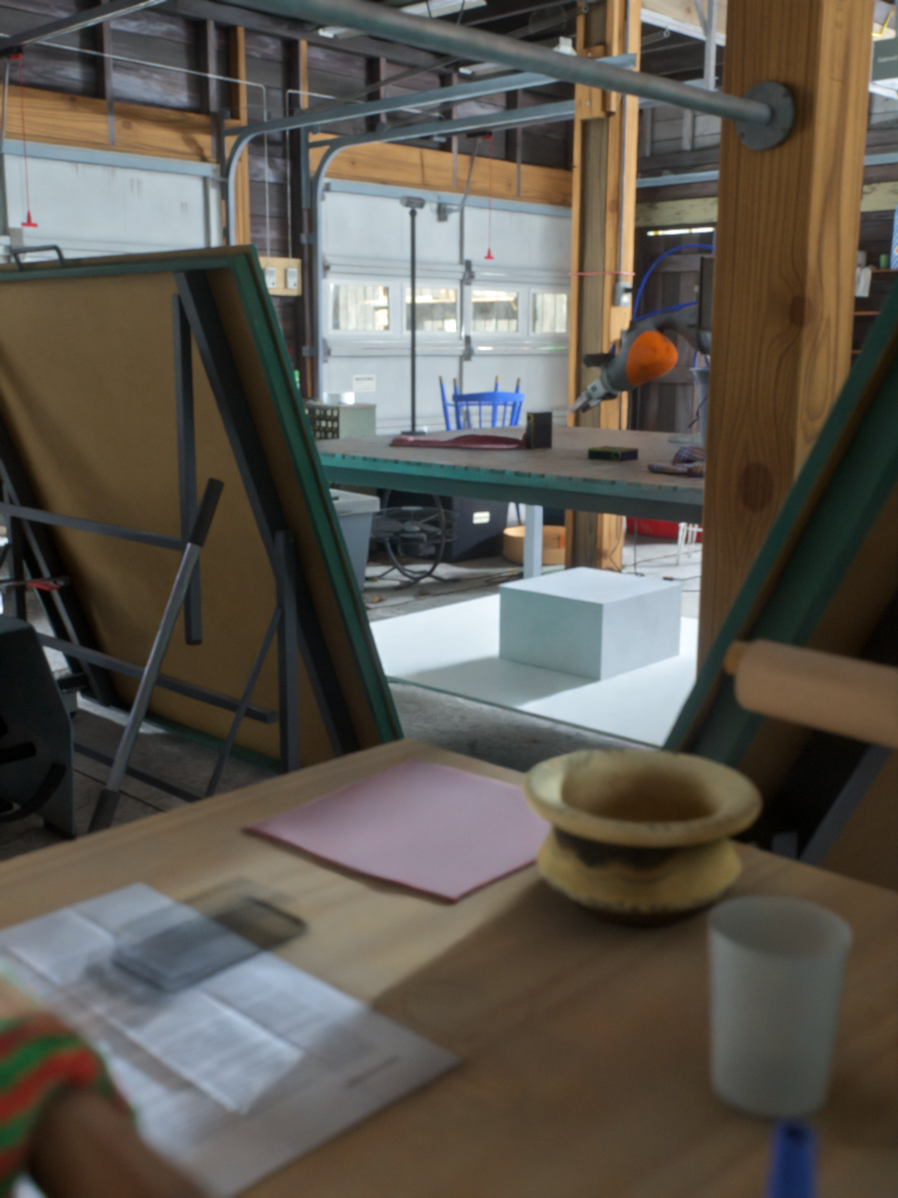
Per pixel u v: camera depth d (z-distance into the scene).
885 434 0.774
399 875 0.843
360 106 6.512
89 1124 0.303
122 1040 0.645
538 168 9.385
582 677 3.396
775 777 1.064
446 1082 0.612
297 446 2.511
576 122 5.641
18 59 6.540
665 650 3.579
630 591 3.475
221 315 2.507
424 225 8.616
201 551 3.030
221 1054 0.633
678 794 0.838
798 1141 0.379
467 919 0.784
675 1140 0.568
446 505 6.335
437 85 8.667
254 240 7.767
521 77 5.754
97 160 6.741
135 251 7.023
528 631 3.505
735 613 0.880
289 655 2.725
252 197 7.709
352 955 0.737
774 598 0.864
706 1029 0.660
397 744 1.120
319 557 2.692
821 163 1.594
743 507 1.719
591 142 5.624
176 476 2.937
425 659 3.578
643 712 3.080
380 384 8.540
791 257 1.617
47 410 3.220
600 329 5.738
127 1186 0.287
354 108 6.545
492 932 0.767
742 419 1.701
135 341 2.772
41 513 3.055
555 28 8.037
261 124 7.086
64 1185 0.314
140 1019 0.665
